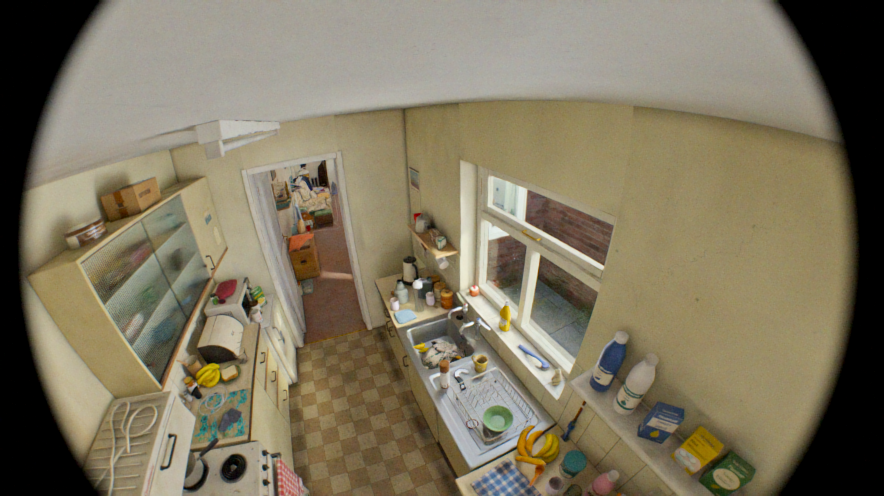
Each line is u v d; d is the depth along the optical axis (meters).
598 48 0.152
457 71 0.308
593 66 0.216
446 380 1.521
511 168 1.281
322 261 4.882
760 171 0.396
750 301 0.457
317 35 0.123
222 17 0.072
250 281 2.493
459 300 2.208
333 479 1.715
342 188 2.533
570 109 0.876
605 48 0.148
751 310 0.456
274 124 1.305
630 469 0.836
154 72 0.100
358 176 2.564
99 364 0.703
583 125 0.847
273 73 0.195
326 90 0.388
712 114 0.437
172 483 0.636
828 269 0.285
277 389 2.057
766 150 0.372
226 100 0.271
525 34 0.142
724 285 0.520
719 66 0.120
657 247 0.699
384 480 1.739
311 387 2.523
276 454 1.247
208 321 1.782
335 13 0.097
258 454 1.121
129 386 0.798
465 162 1.740
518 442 1.178
